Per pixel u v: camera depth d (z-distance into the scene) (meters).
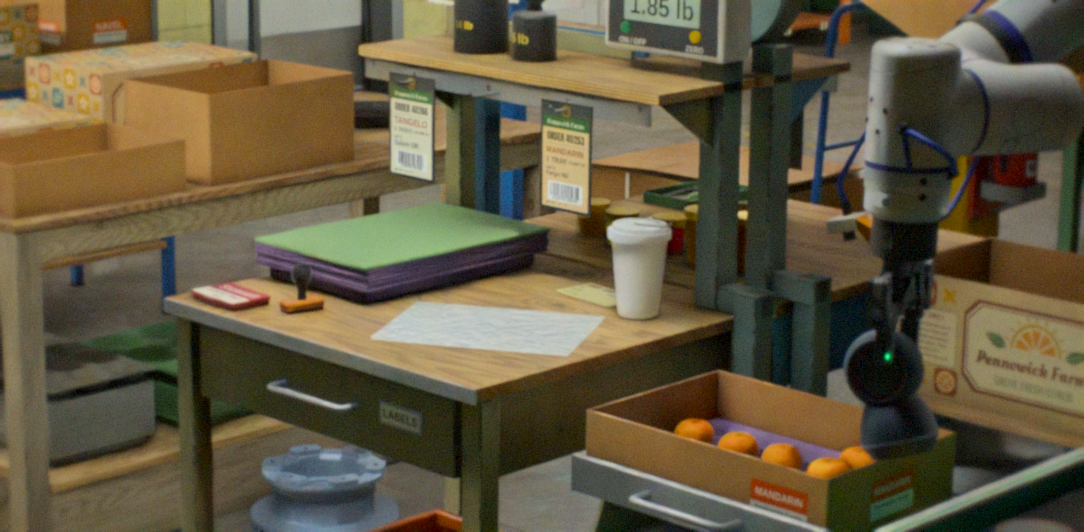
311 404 3.582
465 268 3.851
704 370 3.721
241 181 5.202
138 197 5.021
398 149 3.907
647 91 3.553
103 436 5.111
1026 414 3.702
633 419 3.441
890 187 2.671
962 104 2.662
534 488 5.500
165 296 6.944
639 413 3.448
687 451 3.248
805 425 3.464
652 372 3.632
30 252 4.808
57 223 4.843
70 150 5.218
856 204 7.236
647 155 7.452
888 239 2.696
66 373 5.122
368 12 10.574
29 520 4.924
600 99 3.615
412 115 3.870
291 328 3.596
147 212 5.005
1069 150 5.552
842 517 3.125
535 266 3.986
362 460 5.291
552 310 3.712
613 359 3.501
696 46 3.626
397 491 5.471
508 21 3.898
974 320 3.740
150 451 5.166
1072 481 3.110
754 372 3.674
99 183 4.946
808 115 10.186
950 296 3.764
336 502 5.144
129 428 5.157
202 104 5.112
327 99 5.350
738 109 3.669
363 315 3.673
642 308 3.653
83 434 5.072
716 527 3.160
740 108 3.672
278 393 3.577
